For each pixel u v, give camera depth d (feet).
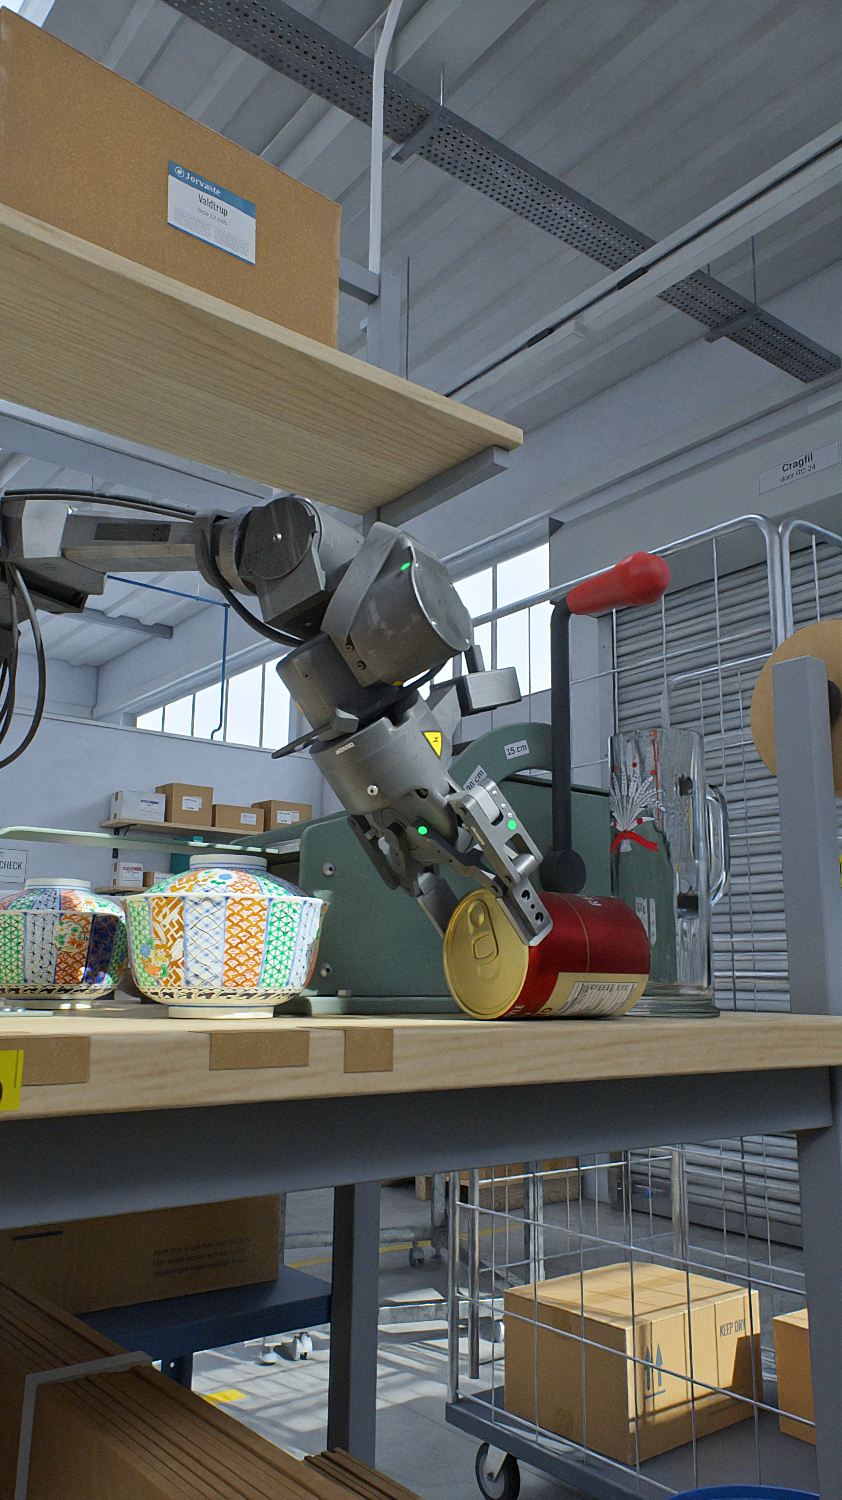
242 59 11.477
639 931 2.358
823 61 11.587
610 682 16.488
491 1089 2.086
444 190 13.413
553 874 2.855
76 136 3.383
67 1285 4.133
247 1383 8.532
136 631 29.500
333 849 2.566
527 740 2.975
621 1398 5.946
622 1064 2.073
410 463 4.525
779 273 14.948
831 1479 2.643
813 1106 2.706
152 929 2.093
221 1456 2.081
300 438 4.329
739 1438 6.235
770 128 12.313
